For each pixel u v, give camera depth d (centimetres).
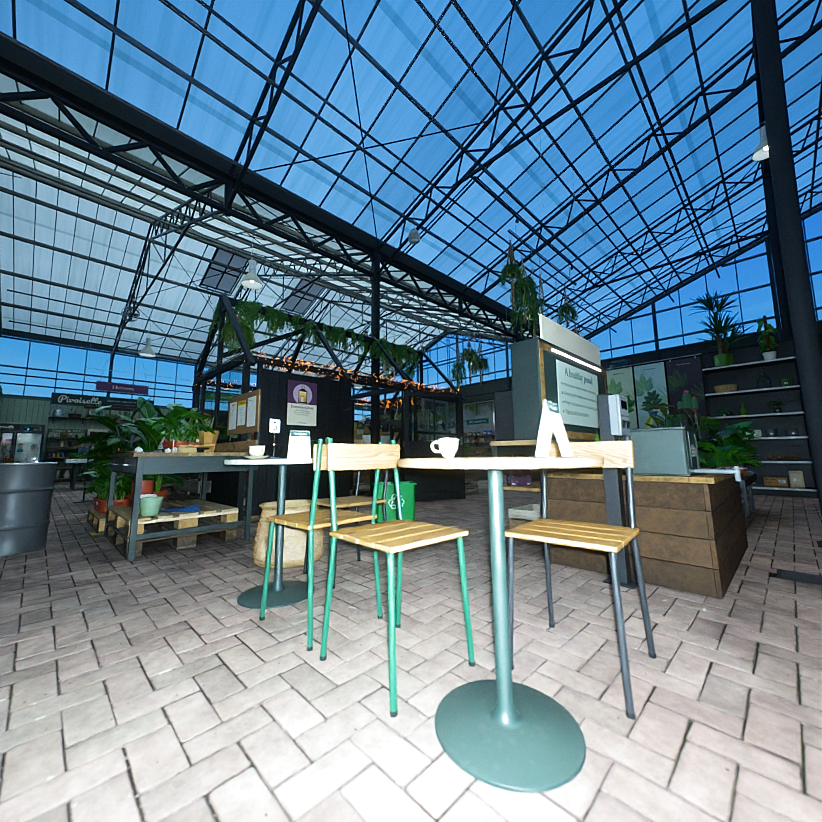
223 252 1228.6
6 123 630.5
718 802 82.6
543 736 97.6
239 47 461.6
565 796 83.3
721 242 1077.9
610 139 700.8
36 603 200.3
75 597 207.2
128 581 231.3
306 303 1544.0
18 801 85.7
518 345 293.0
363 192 660.1
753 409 730.9
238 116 523.9
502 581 106.6
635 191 835.0
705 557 198.1
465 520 428.0
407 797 83.1
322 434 509.7
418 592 203.6
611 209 866.7
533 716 104.4
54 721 110.2
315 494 153.9
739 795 84.6
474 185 715.3
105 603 197.2
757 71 589.1
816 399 314.9
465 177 619.7
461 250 865.0
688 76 633.2
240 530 385.4
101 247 1110.4
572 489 249.0
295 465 477.2
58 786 88.8
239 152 548.2
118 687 124.8
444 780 87.1
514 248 881.1
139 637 158.6
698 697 117.1
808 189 986.2
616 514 219.3
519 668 131.2
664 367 843.6
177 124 514.1
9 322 1272.3
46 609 191.9
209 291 1348.8
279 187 569.7
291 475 472.0
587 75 589.2
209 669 133.5
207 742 99.9
